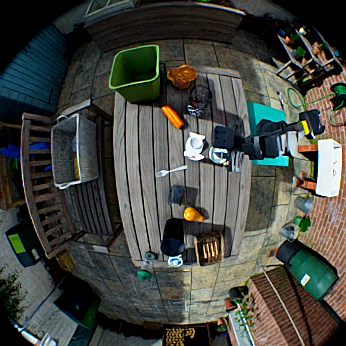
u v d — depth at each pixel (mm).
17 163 724
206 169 574
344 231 565
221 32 662
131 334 1911
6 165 490
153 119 523
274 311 854
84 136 648
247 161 563
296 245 1329
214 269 1614
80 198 905
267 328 737
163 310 1956
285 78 925
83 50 779
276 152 186
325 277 525
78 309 1152
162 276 1641
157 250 673
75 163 814
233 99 491
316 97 731
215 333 1971
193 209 570
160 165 569
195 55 953
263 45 777
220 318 2119
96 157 815
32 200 477
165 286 1707
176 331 2044
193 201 608
